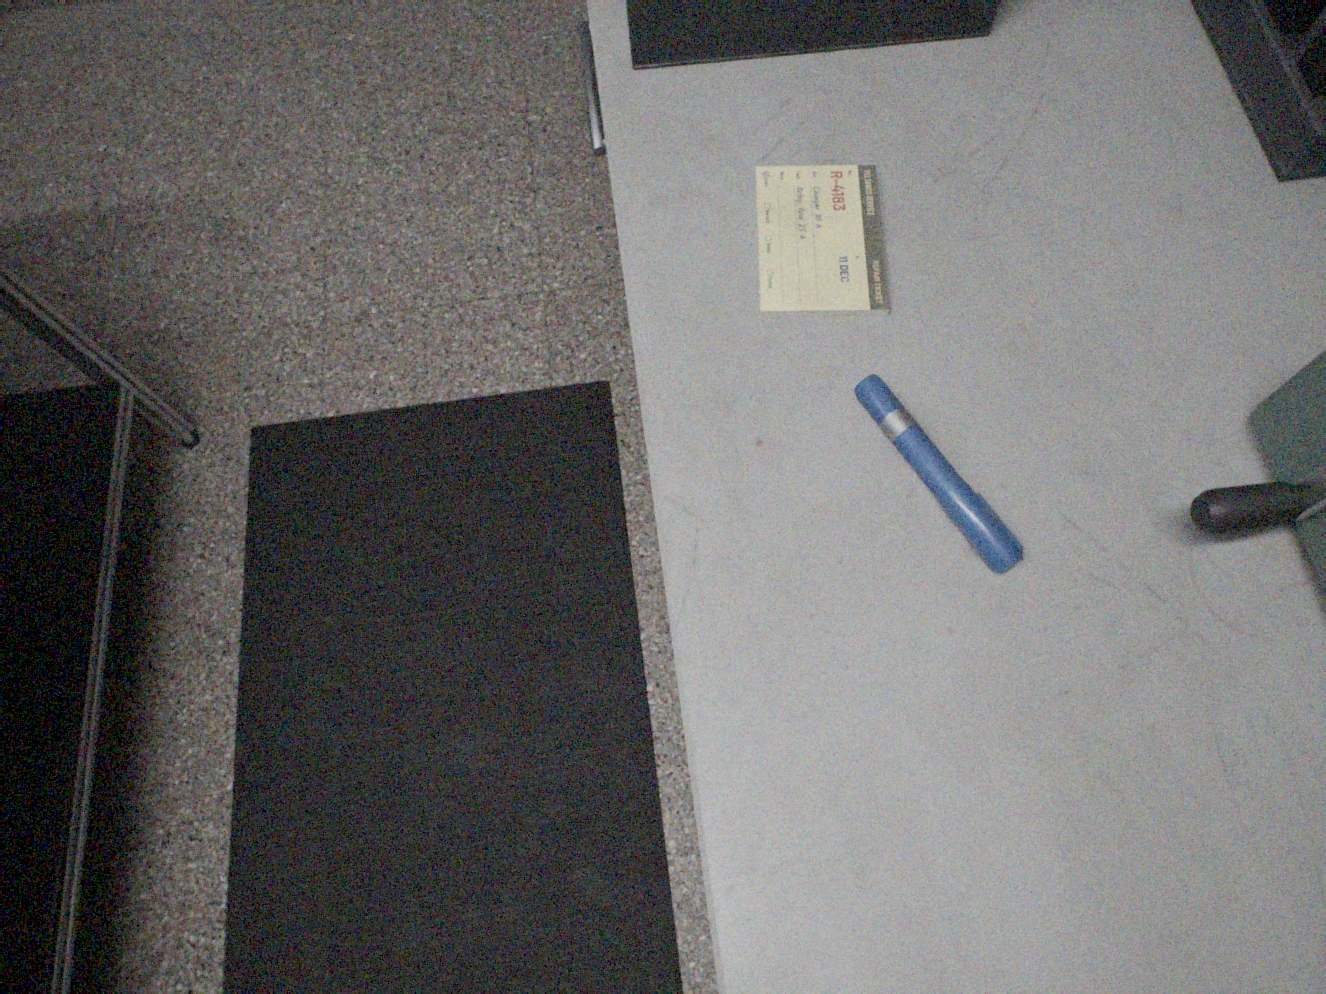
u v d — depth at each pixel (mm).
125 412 1306
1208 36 584
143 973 1207
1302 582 447
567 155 1716
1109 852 403
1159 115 561
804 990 386
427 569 1405
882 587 452
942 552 458
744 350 505
